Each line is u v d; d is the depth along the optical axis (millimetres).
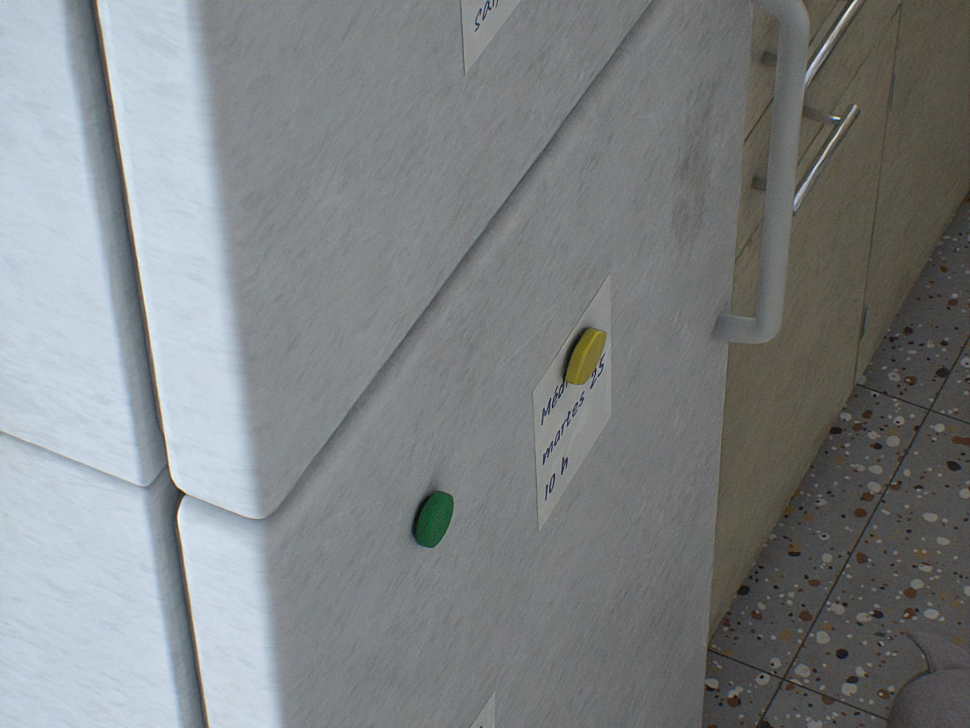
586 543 1712
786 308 2404
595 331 1547
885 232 2673
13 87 1092
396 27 1170
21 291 1188
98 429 1235
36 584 1358
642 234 1600
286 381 1189
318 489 1269
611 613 1824
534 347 1487
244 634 1297
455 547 1477
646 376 1710
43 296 1183
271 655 1302
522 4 1298
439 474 1414
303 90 1105
